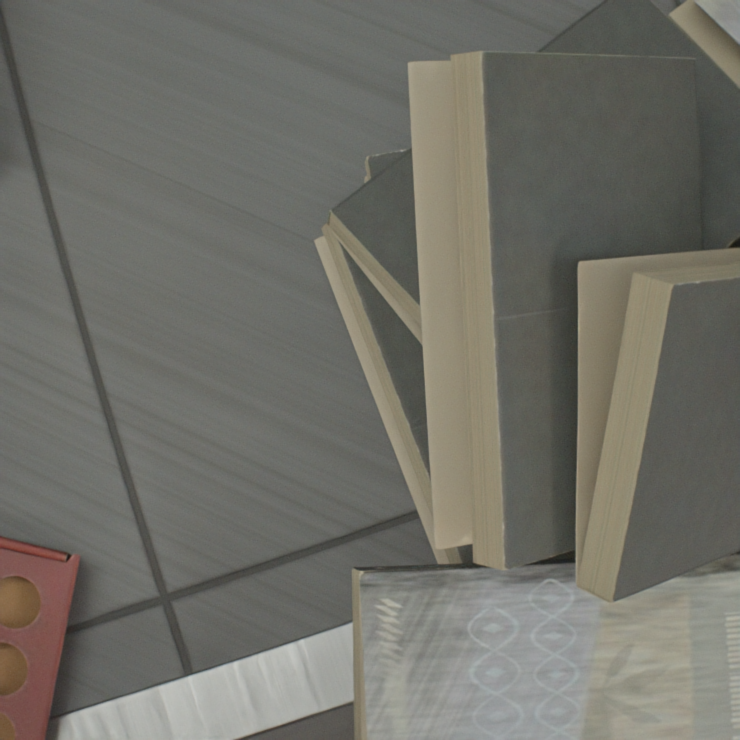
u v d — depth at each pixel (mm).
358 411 592
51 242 610
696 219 511
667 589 528
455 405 492
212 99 628
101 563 574
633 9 566
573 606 520
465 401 493
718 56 621
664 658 521
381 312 540
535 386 465
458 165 456
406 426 539
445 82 478
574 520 481
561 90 463
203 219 613
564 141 466
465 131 451
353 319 576
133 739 554
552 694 510
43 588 550
